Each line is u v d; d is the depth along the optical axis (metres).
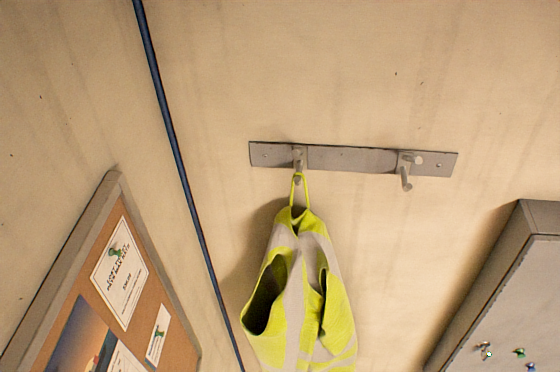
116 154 0.468
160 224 0.612
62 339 0.349
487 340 0.836
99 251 0.413
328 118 0.581
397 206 0.695
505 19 0.448
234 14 0.482
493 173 0.620
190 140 0.636
